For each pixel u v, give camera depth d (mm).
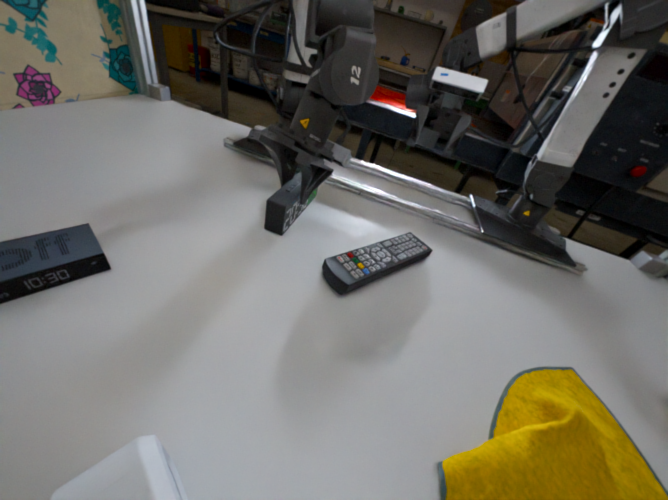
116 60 682
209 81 4043
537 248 543
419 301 383
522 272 508
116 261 316
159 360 245
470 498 213
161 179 467
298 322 310
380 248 416
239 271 348
